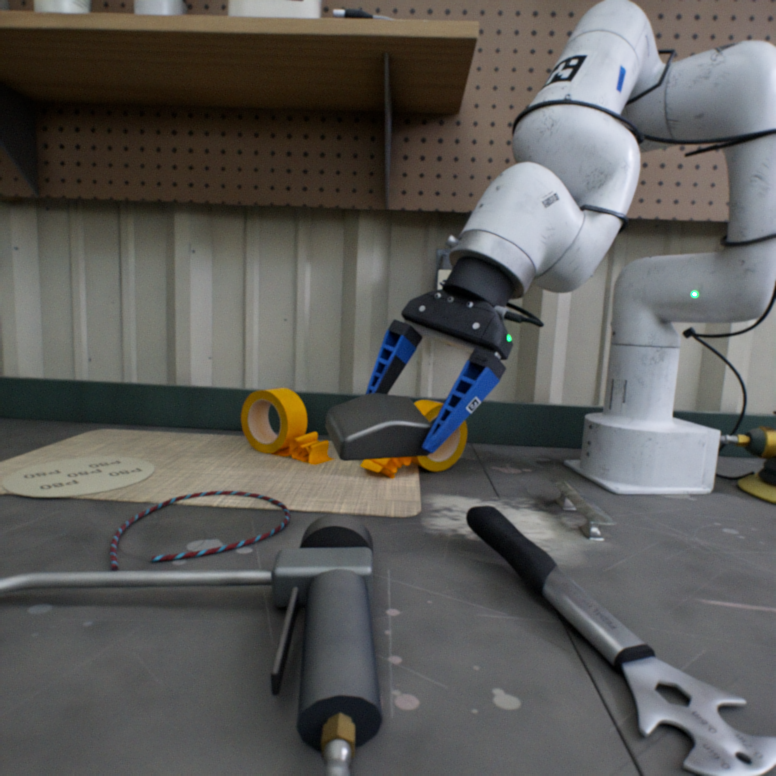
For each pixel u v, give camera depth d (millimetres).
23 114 764
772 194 491
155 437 766
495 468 688
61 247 881
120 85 714
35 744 224
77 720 238
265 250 867
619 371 637
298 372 886
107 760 218
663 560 433
